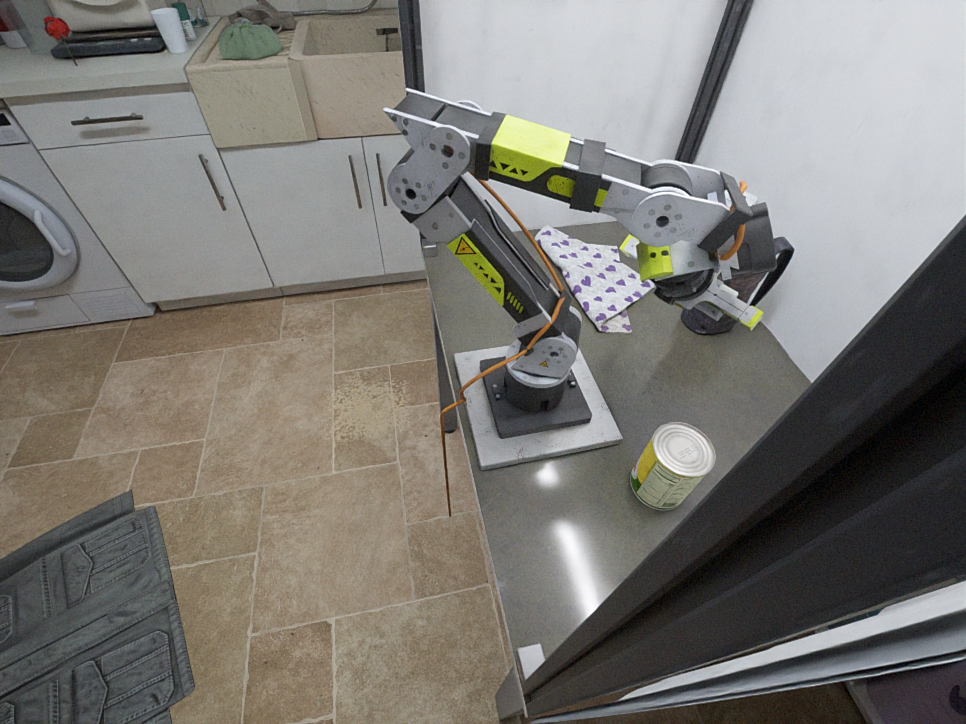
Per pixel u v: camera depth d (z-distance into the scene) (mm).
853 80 602
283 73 1259
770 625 86
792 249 697
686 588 128
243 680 1039
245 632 1104
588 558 554
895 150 570
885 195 591
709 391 731
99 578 1160
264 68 1241
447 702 1023
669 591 129
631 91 844
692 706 1025
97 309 1726
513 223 1010
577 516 589
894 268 591
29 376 1611
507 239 521
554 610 515
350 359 1702
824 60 643
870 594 65
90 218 1449
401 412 1548
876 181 600
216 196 1456
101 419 1499
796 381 749
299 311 1868
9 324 1691
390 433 1494
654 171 420
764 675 103
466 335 801
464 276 909
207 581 1178
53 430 1465
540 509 594
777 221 766
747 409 708
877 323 58
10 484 1336
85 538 1226
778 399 723
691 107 893
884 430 62
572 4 718
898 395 57
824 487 78
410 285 1992
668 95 863
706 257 435
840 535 68
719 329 806
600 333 812
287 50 1345
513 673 597
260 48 1268
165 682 1016
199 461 1408
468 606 1158
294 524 1286
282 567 1208
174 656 1056
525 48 751
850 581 68
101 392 1573
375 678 1050
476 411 676
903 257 578
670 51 803
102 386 1591
